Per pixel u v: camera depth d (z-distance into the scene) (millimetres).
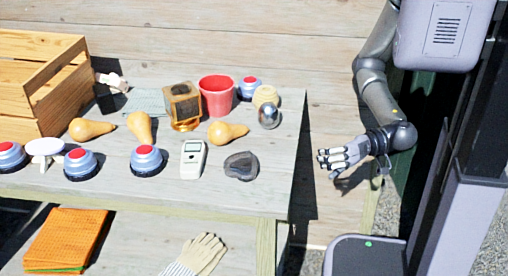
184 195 1062
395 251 1603
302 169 1662
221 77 1331
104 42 1483
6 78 1487
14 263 1634
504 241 1937
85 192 1092
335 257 1589
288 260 1886
